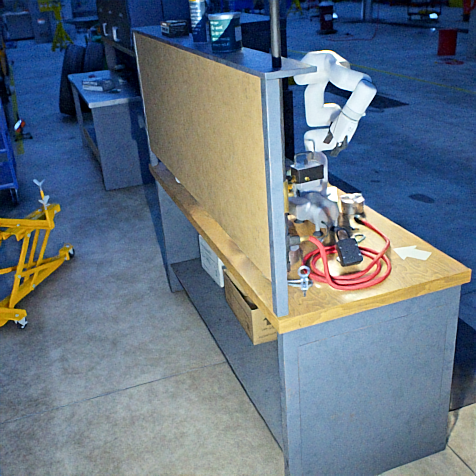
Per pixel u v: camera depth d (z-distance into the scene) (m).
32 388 3.041
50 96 10.607
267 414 2.427
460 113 7.377
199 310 3.202
